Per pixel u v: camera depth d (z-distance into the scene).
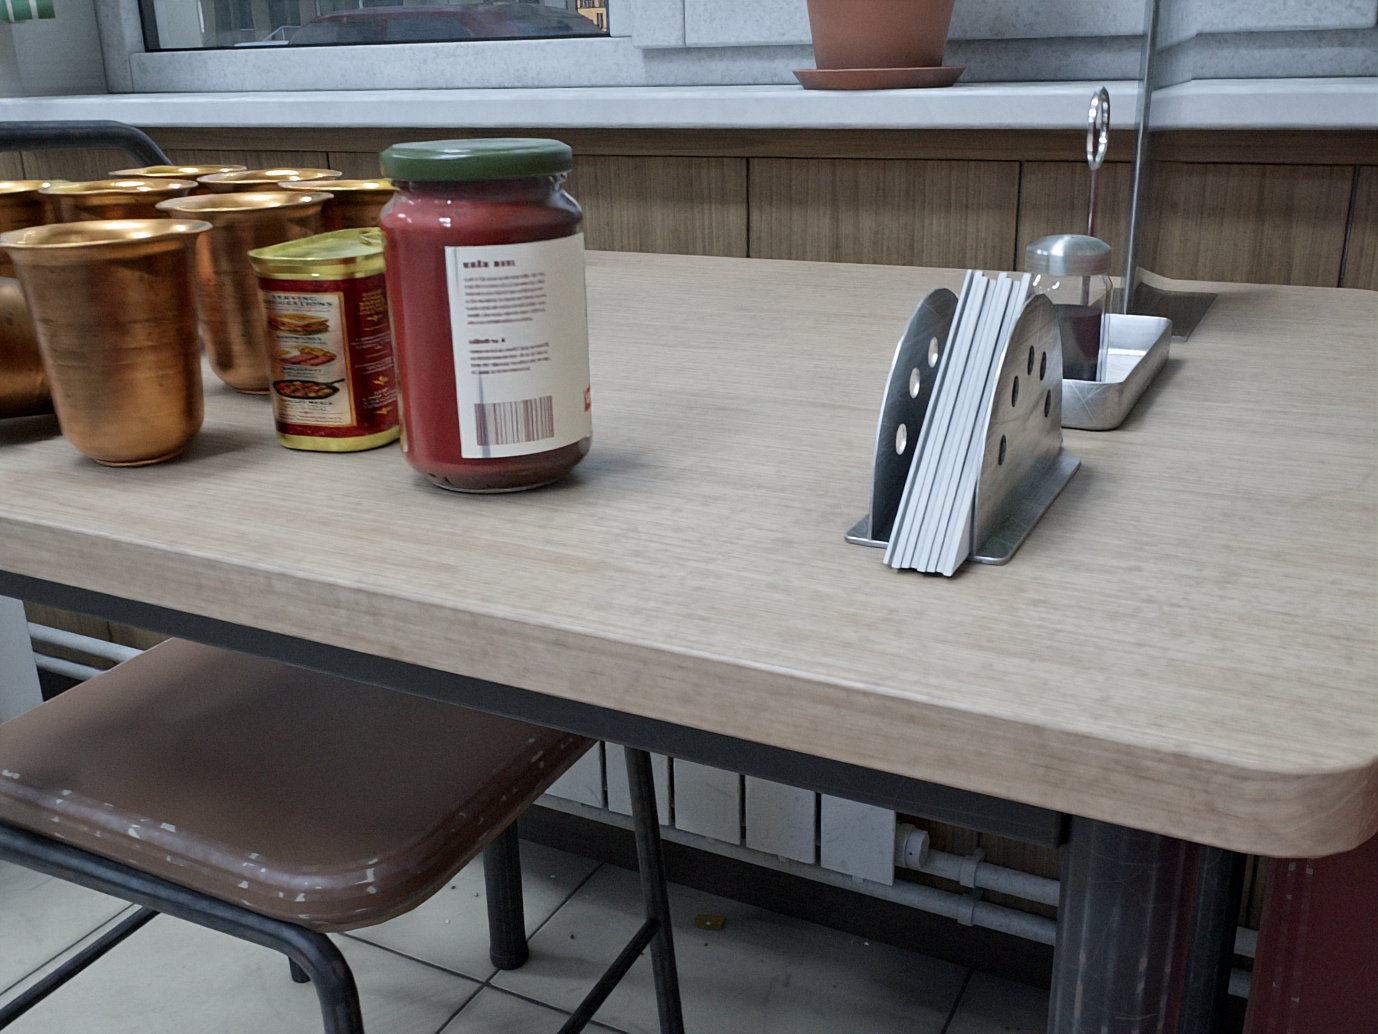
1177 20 0.743
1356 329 0.756
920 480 0.426
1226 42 1.115
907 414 0.454
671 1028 1.166
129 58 1.697
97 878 0.811
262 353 0.646
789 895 1.450
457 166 0.453
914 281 0.950
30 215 0.750
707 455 0.544
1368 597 0.389
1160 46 0.702
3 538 0.496
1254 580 0.404
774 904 1.464
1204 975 1.011
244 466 0.544
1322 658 0.351
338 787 0.822
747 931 1.435
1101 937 0.374
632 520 0.469
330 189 0.678
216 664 0.997
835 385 0.655
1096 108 0.584
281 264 0.532
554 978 1.369
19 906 1.508
